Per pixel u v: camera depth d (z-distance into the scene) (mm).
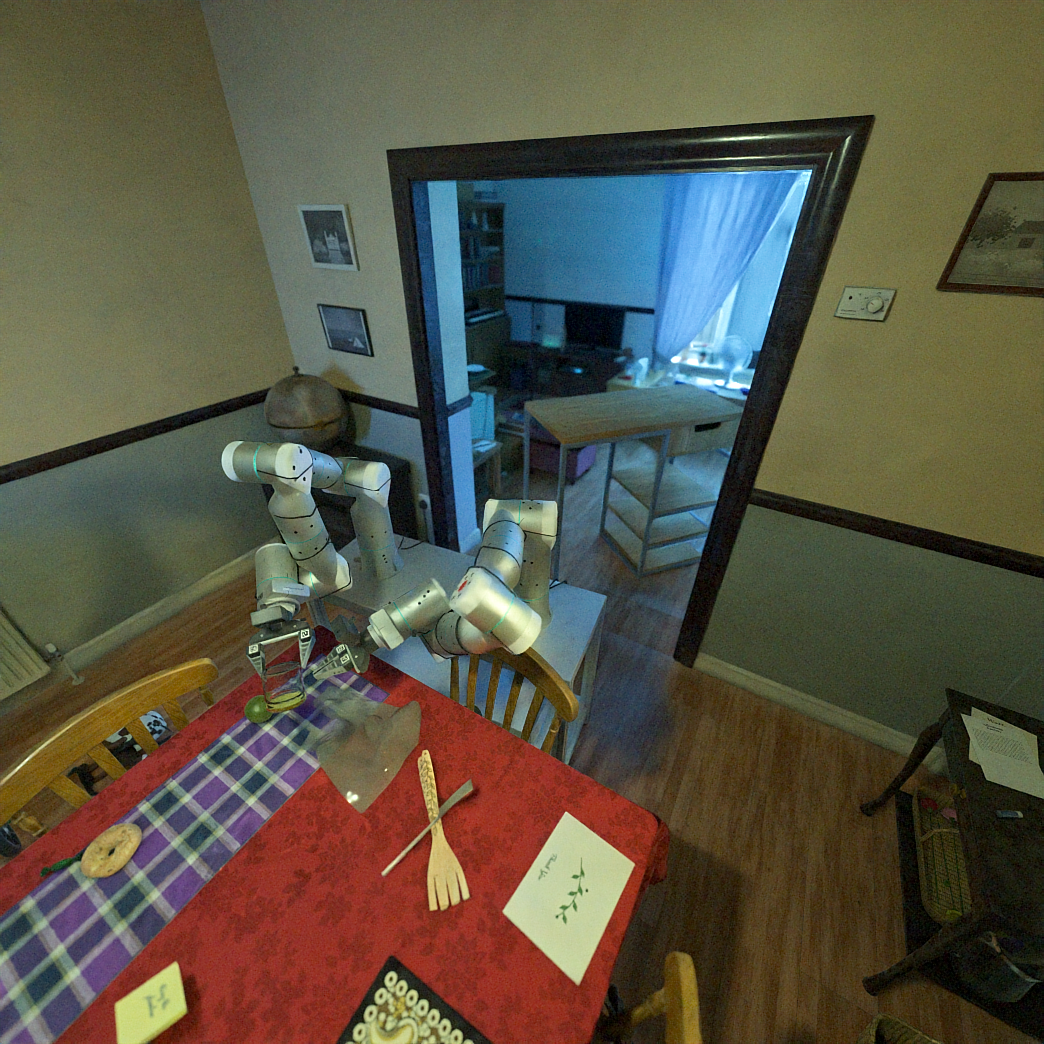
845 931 1402
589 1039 713
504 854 917
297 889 868
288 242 2248
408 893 864
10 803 955
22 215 1632
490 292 5545
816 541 1644
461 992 754
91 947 797
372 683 1248
